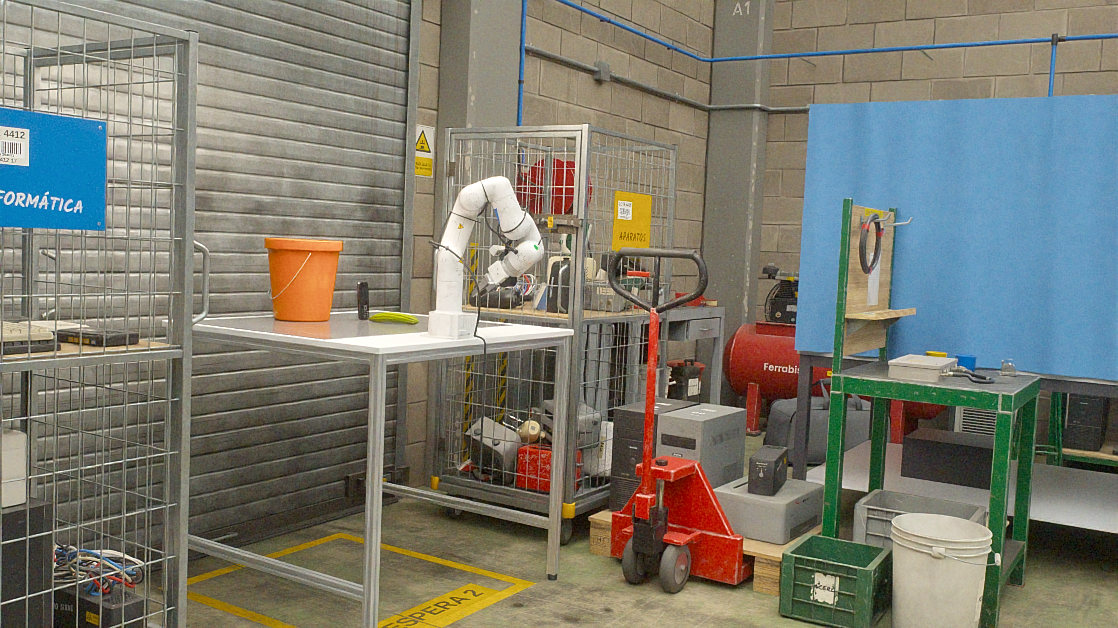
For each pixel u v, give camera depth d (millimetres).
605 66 6065
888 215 3638
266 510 4061
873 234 3844
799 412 4410
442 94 4845
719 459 4044
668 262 4612
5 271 3106
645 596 3560
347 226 4324
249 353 3930
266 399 4018
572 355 3989
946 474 4499
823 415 5820
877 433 4117
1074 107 3777
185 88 2430
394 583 3576
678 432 3943
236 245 3837
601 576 3753
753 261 7385
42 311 3213
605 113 6223
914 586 3206
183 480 2494
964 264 3996
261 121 3893
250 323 3298
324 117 4166
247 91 3828
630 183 6557
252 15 3822
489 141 4888
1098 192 3759
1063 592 3811
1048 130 3834
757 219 7390
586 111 6024
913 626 3218
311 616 3235
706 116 7442
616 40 6259
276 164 3971
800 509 3865
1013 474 4756
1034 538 4543
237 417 3902
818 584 3355
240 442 3924
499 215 3161
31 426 2834
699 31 7234
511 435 4274
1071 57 6353
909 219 3912
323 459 4308
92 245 3341
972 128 3969
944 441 4524
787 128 7342
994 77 6596
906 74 6887
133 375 3511
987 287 3963
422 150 4796
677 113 7042
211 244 3740
